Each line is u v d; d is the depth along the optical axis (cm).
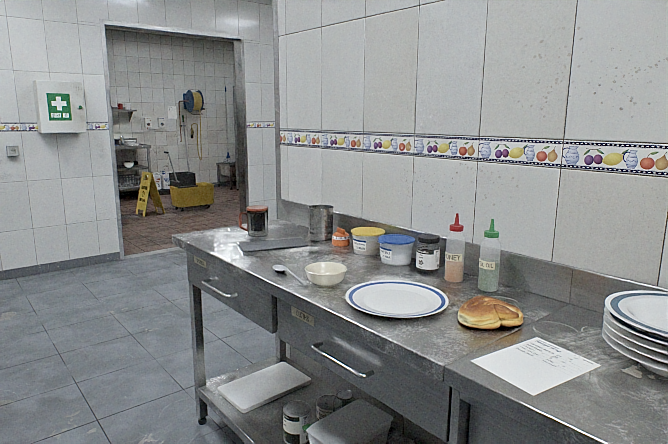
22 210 414.3
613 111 118.2
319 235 193.4
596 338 109.7
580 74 123.0
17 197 410.5
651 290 114.3
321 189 211.3
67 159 429.7
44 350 290.8
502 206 144.6
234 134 972.3
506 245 145.2
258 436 183.7
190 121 911.4
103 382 256.1
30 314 343.1
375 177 184.5
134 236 565.3
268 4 528.4
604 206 122.5
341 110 194.6
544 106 131.1
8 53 391.0
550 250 134.9
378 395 118.8
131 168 789.8
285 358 242.8
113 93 819.8
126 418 225.8
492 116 143.4
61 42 412.7
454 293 137.3
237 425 190.2
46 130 402.7
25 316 339.7
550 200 133.1
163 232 585.2
